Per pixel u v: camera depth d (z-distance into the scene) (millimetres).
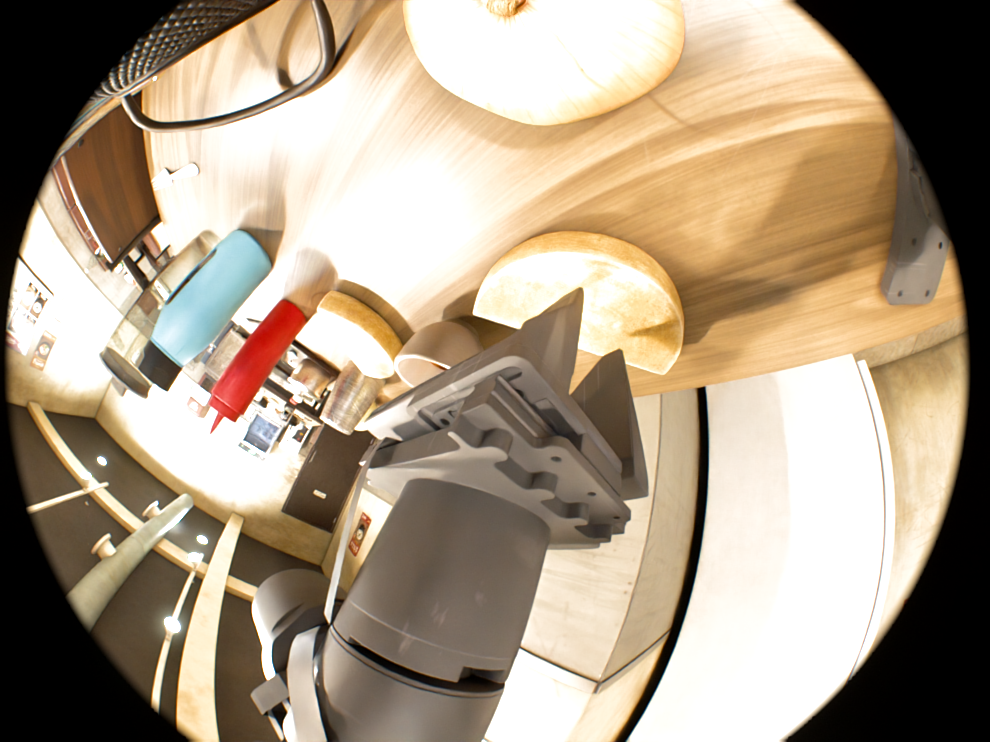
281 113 101
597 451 75
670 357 152
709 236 106
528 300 154
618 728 234
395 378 405
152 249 1008
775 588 283
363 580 58
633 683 281
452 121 103
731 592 370
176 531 1460
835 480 297
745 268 107
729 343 152
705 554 494
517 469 69
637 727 215
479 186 132
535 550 71
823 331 100
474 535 65
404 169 133
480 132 105
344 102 97
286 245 219
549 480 67
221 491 2688
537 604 362
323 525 3631
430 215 157
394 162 130
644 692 335
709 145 71
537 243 135
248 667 632
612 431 110
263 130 111
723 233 100
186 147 113
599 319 147
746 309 126
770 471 479
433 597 51
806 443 421
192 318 169
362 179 143
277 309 305
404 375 239
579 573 358
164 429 2238
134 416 1867
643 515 351
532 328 72
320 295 278
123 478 1204
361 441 4445
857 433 283
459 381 73
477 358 76
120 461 1350
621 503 73
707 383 192
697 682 240
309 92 90
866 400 283
